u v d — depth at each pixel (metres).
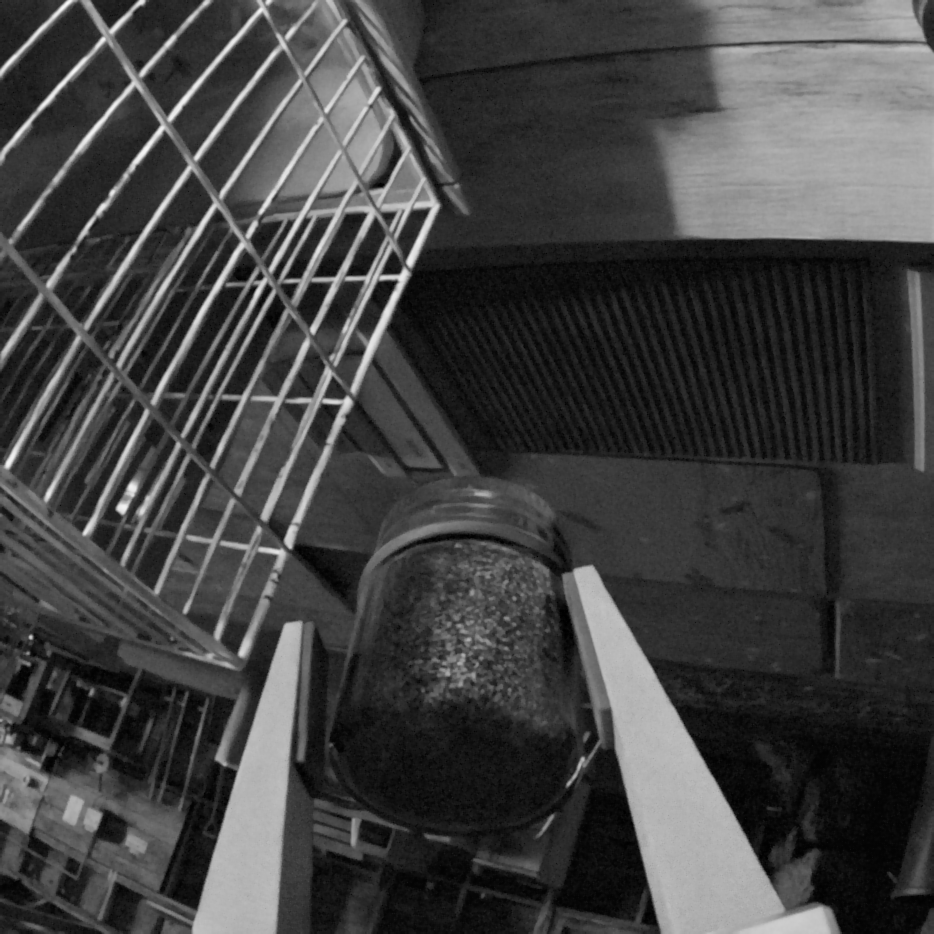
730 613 2.663
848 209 0.367
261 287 0.242
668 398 1.861
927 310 1.369
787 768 3.661
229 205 0.367
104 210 0.186
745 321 1.577
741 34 0.311
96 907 6.496
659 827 0.103
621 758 0.122
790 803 3.697
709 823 0.101
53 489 0.181
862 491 1.919
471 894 5.700
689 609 2.725
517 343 1.853
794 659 2.834
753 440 1.888
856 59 0.300
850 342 1.530
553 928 5.286
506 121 0.390
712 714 3.607
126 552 0.204
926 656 2.526
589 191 0.413
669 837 0.101
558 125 0.384
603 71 0.350
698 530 2.297
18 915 5.663
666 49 0.332
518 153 0.406
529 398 2.018
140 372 1.650
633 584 2.688
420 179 0.324
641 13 0.319
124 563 0.202
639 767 0.112
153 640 0.259
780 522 2.137
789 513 2.089
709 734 3.894
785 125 0.341
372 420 2.303
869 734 3.335
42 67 0.425
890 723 3.161
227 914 0.101
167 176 0.395
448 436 2.242
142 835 6.747
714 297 1.556
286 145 0.368
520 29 0.344
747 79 0.329
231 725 5.333
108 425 1.599
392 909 5.822
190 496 1.815
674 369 1.765
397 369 2.050
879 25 0.283
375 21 0.264
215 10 0.369
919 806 2.921
